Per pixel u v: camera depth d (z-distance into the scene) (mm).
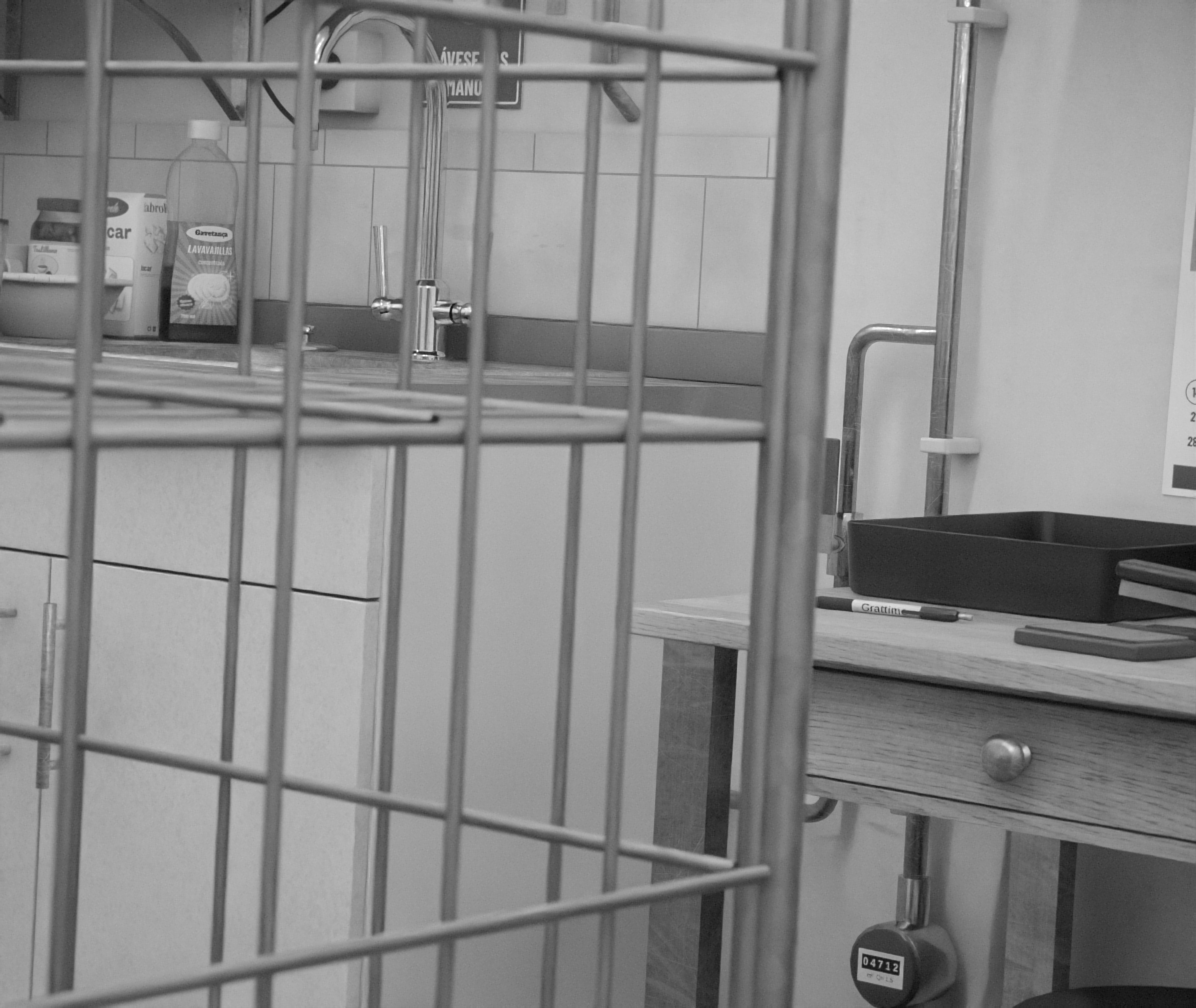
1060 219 2957
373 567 2748
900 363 3071
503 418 1252
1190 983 2891
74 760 968
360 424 1125
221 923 1443
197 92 3667
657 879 2518
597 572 2977
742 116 3183
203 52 3659
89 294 957
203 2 3657
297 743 2799
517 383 2892
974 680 2288
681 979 2506
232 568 1431
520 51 3359
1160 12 2888
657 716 3065
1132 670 2233
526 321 3343
